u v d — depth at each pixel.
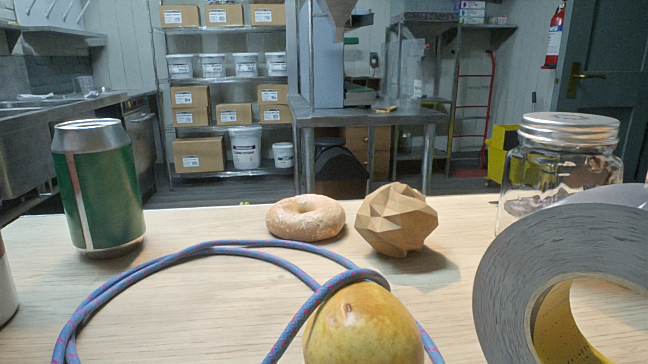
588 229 0.149
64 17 2.971
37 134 1.631
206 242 0.366
